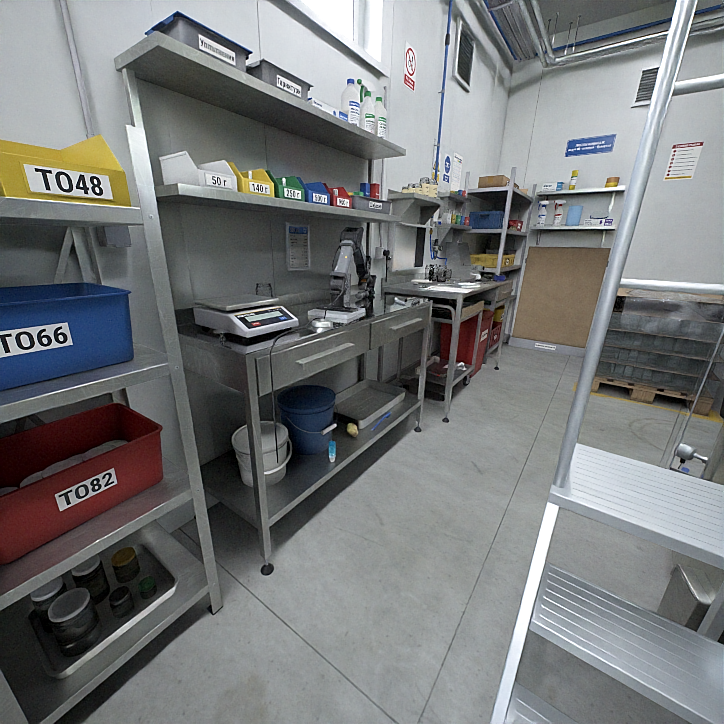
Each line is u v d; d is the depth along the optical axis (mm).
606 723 901
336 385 2253
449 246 3108
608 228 3389
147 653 1034
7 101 846
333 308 1537
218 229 1361
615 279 631
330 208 1485
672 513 721
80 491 813
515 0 2950
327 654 1040
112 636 928
